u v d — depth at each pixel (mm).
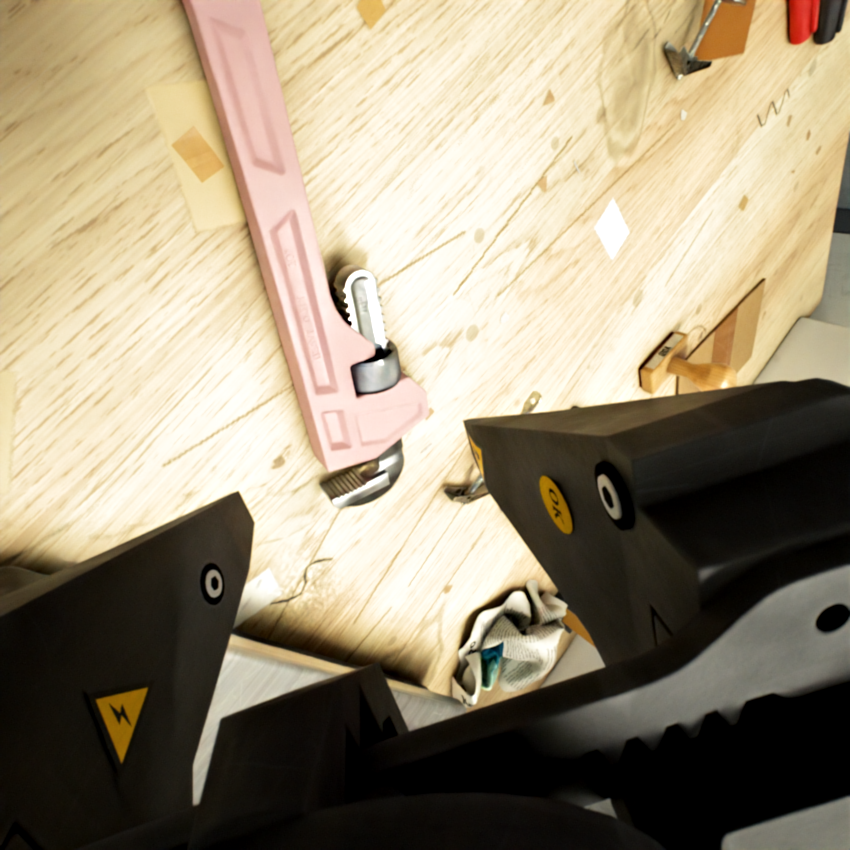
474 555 445
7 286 178
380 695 59
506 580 502
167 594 94
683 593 52
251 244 224
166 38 179
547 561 100
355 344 250
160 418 228
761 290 627
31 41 160
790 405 56
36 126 167
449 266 300
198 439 243
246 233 220
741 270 575
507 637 486
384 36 226
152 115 185
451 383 341
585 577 83
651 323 487
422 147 258
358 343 251
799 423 56
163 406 227
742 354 674
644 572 61
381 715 56
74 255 186
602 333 438
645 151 377
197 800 265
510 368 375
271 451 272
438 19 238
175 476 243
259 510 281
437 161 267
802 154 555
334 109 224
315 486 300
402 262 278
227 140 194
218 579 109
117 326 203
